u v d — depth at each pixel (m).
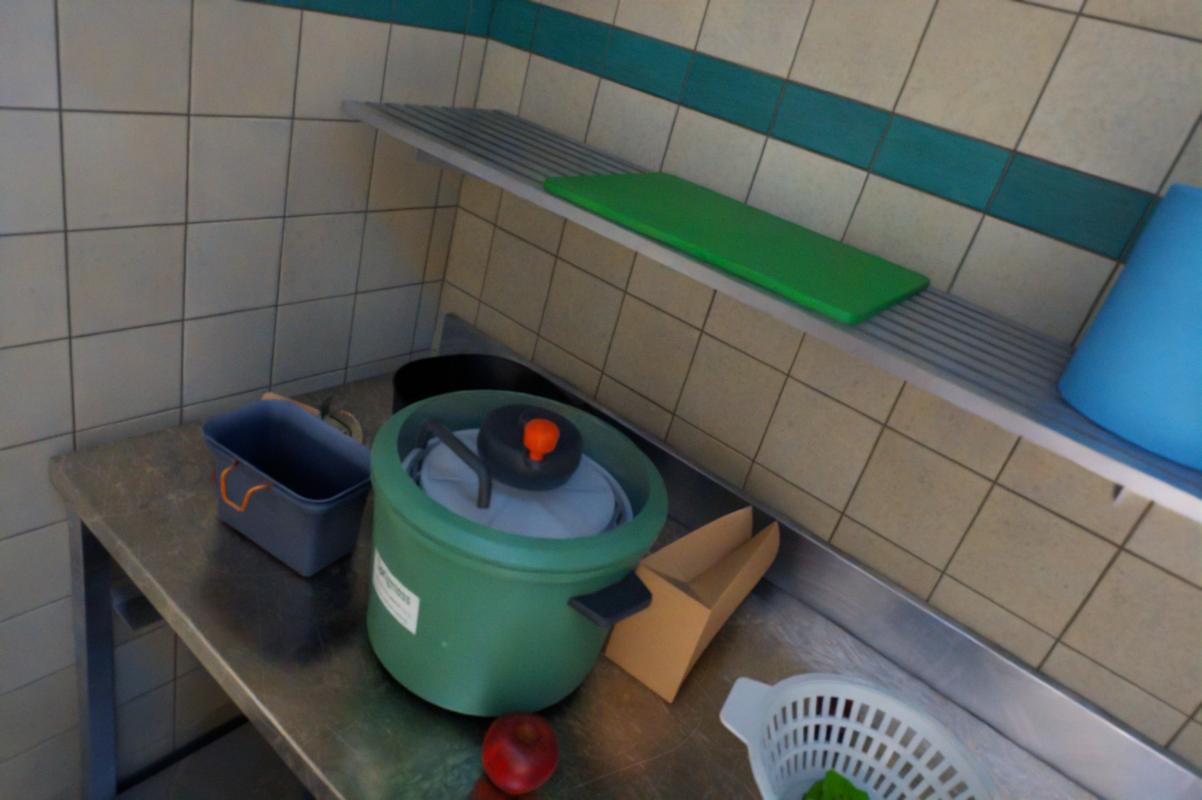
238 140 1.110
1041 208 0.912
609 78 1.229
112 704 1.303
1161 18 0.810
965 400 0.690
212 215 1.132
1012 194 0.927
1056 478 0.962
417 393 1.310
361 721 0.834
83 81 0.933
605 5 1.205
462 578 0.753
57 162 0.952
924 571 1.089
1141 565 0.926
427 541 0.743
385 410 1.375
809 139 1.059
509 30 1.327
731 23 1.091
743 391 1.202
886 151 1.003
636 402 1.330
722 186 1.151
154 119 1.012
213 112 1.065
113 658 1.364
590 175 1.012
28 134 0.916
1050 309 0.928
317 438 1.043
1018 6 0.883
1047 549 0.986
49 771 1.372
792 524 1.182
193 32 1.000
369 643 0.926
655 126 1.198
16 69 0.879
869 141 1.013
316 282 1.325
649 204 0.951
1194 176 0.821
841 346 0.748
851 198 1.043
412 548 0.768
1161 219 0.662
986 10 0.903
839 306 0.772
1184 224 0.635
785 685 0.867
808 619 1.157
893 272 0.951
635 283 1.280
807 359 1.128
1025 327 0.925
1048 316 0.931
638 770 0.863
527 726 0.795
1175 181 0.831
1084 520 0.953
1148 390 0.655
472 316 1.527
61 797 1.420
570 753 0.861
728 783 0.876
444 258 1.528
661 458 1.295
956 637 1.057
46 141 0.933
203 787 1.455
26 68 0.885
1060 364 0.832
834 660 1.093
